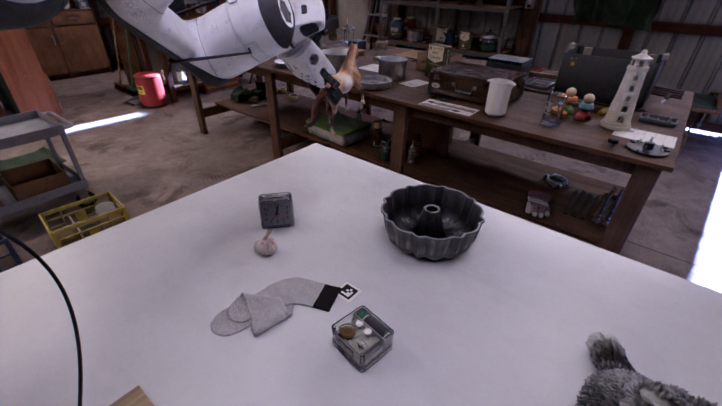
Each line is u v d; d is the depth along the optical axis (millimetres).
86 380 652
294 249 963
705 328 765
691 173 3264
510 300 823
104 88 5275
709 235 2492
